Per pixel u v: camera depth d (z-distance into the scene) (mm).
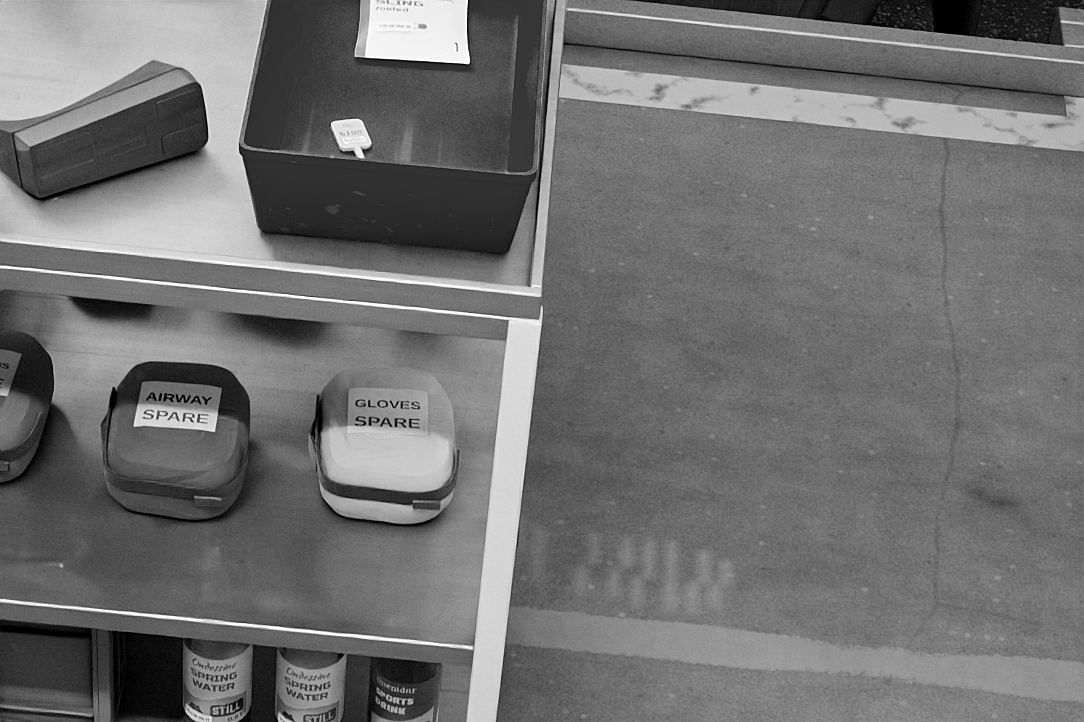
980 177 3698
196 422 2345
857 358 3386
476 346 2571
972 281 3524
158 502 2332
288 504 2388
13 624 2462
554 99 2220
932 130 3770
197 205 2114
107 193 2116
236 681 2488
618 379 3316
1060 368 3406
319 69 2259
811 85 3828
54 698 2523
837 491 3199
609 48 3853
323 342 2555
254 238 2090
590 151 3664
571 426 3244
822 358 3380
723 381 3331
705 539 3119
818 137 3735
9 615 2282
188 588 2301
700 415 3280
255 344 2545
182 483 2318
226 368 2516
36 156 2073
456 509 2402
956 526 3172
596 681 2938
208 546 2340
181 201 2116
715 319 3419
